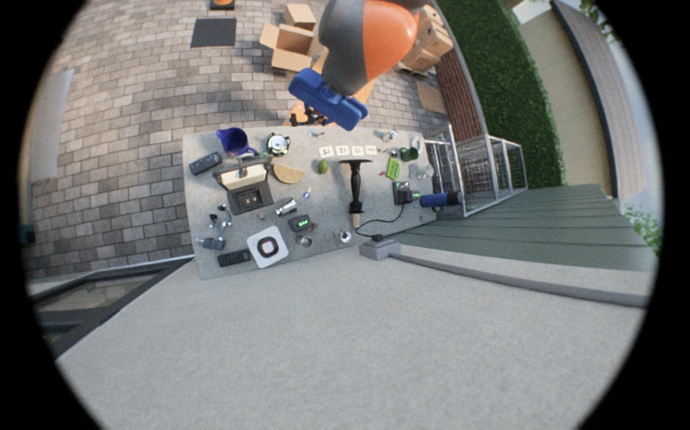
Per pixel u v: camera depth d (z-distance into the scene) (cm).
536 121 159.1
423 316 27.4
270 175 74.8
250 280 58.3
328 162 85.9
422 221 109.5
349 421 12.3
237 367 20.2
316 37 141.7
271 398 15.4
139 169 104.2
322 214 83.4
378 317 30.2
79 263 74.1
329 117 46.2
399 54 25.4
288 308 37.8
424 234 87.9
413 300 33.2
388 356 20.6
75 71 64.7
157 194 110.9
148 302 39.9
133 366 15.7
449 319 24.7
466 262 43.5
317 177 83.4
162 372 16.5
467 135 242.4
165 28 104.9
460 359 16.7
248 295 46.2
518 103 173.6
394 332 25.3
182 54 115.9
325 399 15.3
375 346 23.1
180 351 22.0
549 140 150.1
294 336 27.8
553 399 6.9
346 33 23.3
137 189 103.3
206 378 17.4
